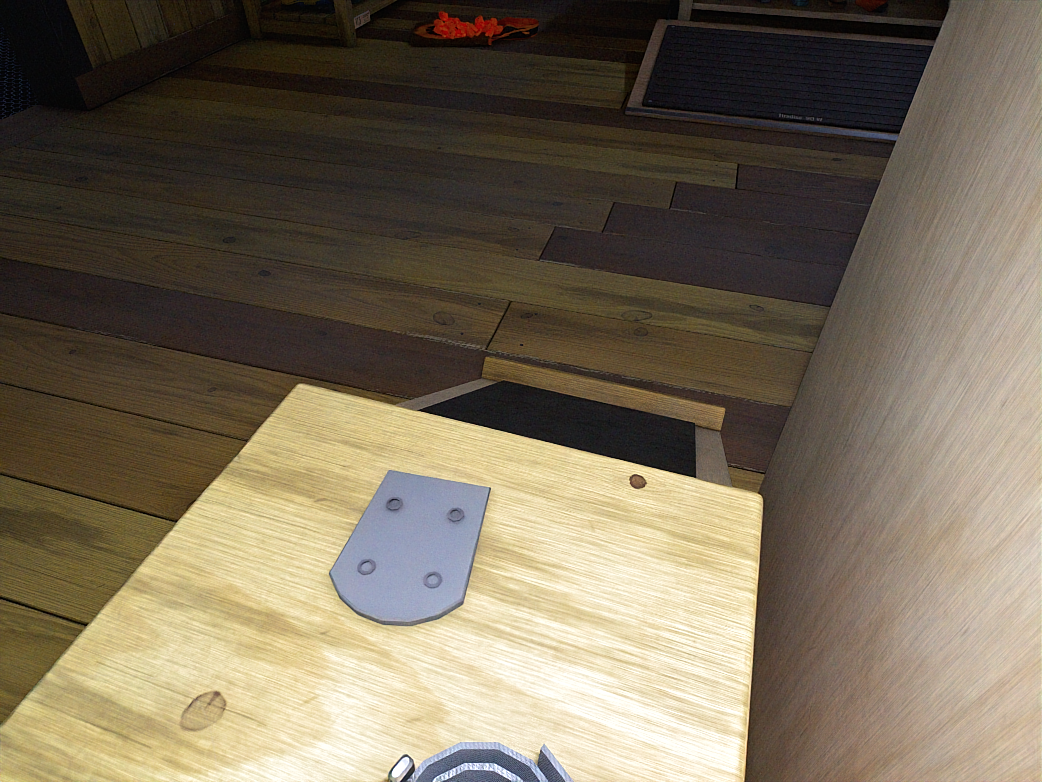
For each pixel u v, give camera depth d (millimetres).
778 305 1136
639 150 1621
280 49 2226
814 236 1313
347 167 1537
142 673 293
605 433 625
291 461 385
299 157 1577
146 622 311
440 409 595
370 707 283
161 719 278
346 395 428
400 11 2619
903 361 403
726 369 1009
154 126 1714
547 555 339
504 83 1984
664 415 791
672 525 354
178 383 976
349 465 383
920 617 314
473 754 235
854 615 400
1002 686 239
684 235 1312
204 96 1883
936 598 302
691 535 349
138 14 1896
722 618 314
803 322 1100
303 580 328
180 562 335
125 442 888
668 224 1345
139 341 1052
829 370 576
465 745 232
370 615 308
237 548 341
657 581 329
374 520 349
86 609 708
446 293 1156
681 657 300
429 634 307
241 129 1703
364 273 1201
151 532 781
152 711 281
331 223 1339
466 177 1502
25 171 1509
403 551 334
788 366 1015
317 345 1045
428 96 1897
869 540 400
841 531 456
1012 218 302
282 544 343
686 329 1083
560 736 274
